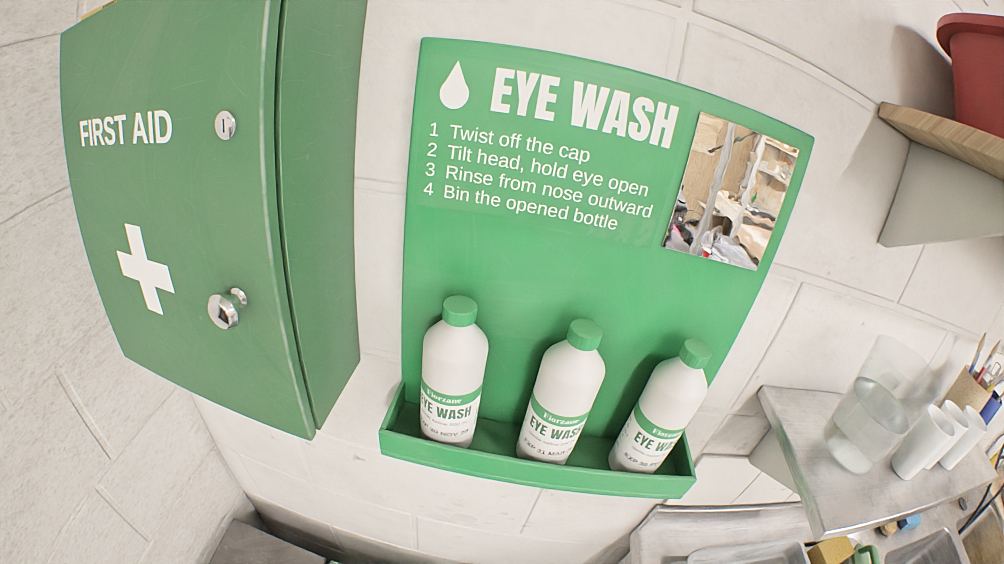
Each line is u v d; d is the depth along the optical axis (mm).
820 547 517
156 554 485
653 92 304
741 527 625
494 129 342
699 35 278
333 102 304
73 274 347
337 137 330
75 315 356
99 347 410
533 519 676
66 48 183
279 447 688
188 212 262
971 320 336
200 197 253
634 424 426
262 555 682
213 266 285
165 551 516
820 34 243
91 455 370
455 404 411
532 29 301
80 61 193
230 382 361
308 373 362
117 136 232
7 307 222
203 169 241
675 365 388
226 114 214
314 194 315
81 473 339
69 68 195
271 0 180
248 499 894
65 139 238
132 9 172
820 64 258
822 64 258
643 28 285
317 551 1021
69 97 212
